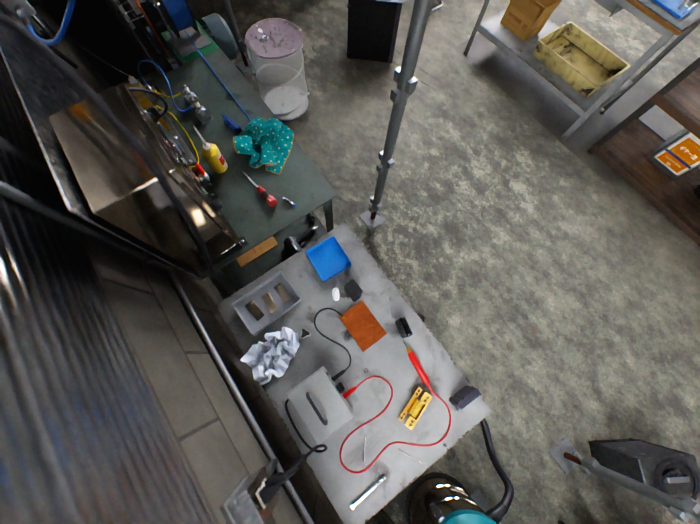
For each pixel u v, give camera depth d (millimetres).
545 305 1819
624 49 2543
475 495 1500
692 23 1415
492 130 2241
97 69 2208
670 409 1634
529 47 2169
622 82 1721
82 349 471
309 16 2634
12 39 733
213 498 534
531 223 1996
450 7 2689
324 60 2460
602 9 2711
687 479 1249
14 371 352
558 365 1708
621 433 1596
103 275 655
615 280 1873
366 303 983
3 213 489
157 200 625
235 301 982
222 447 666
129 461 423
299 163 1154
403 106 1063
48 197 640
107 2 2136
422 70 2432
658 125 2276
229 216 1080
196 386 730
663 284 1866
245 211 1087
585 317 1797
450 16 2649
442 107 2308
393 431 864
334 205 2028
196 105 1156
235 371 1037
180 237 772
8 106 710
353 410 881
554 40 2179
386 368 919
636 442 1521
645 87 2403
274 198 1071
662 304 1825
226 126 1210
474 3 2711
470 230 1976
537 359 1719
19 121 717
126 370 536
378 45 2312
